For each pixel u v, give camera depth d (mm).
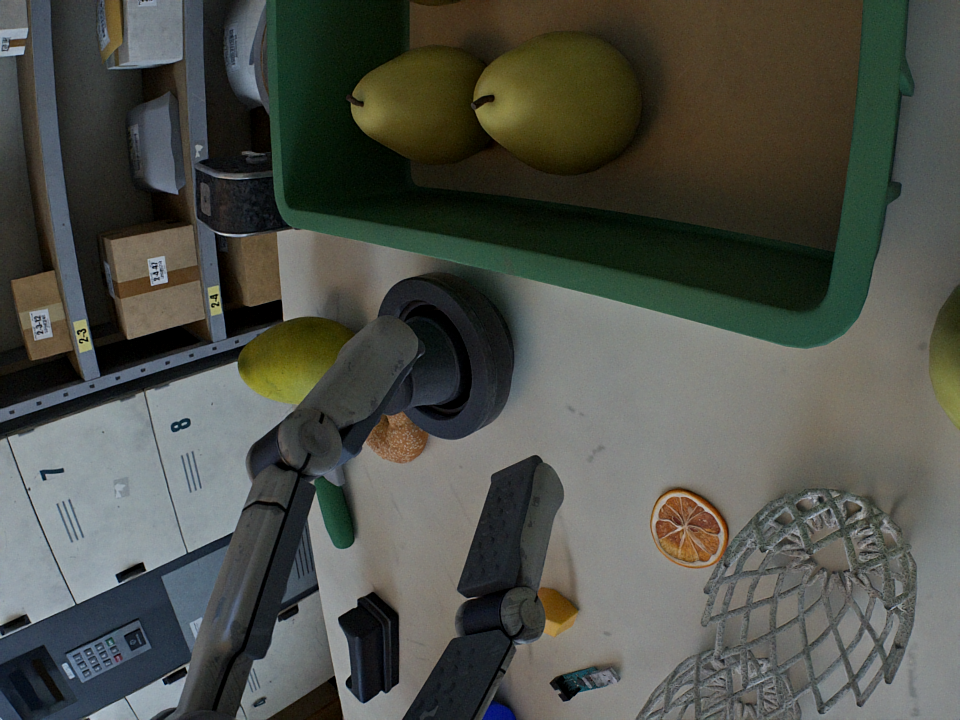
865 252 133
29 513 1305
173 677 1799
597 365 334
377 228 272
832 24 190
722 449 291
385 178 379
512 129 225
